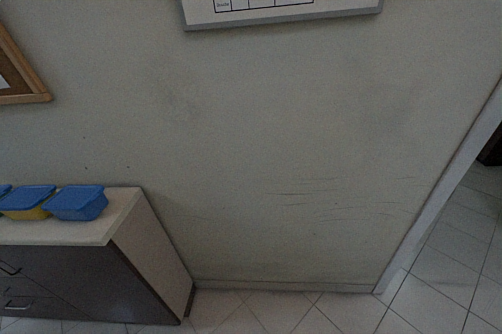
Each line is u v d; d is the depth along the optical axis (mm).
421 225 856
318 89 564
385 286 1196
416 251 1451
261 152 700
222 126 650
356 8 443
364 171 722
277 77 552
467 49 487
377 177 734
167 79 573
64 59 558
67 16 497
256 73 549
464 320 1125
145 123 661
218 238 1027
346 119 611
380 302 1224
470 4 439
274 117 621
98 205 711
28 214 699
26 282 897
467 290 1237
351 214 860
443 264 1367
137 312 1046
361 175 733
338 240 975
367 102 577
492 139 1958
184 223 969
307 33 488
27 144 742
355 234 939
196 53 529
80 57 552
